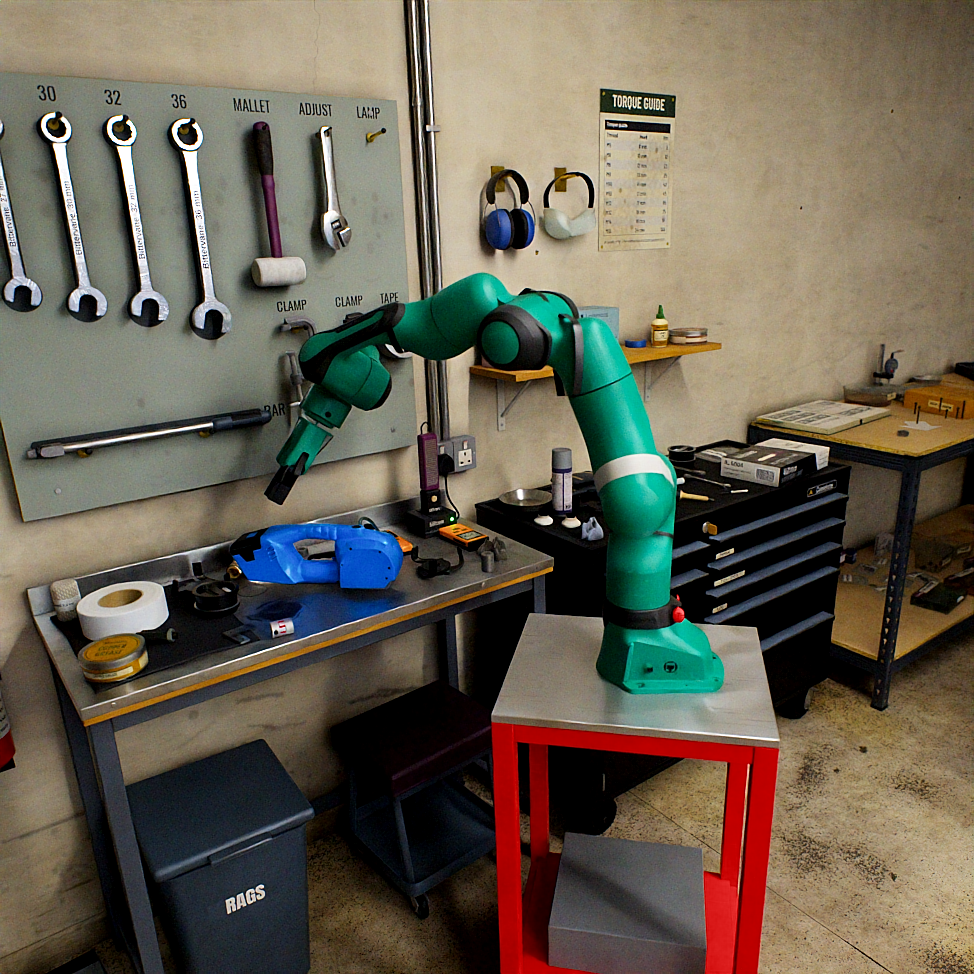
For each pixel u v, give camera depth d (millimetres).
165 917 1739
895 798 2342
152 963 1536
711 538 2141
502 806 1407
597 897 1614
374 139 1834
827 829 2231
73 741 1737
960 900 1985
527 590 1886
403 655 2282
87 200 1533
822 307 3054
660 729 1297
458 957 1873
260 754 1870
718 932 1649
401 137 1907
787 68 2625
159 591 1609
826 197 2907
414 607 1672
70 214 1501
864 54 2838
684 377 2693
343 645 1622
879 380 3307
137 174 1572
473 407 2217
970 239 3580
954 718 2707
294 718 2121
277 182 1731
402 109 1892
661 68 2318
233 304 1739
